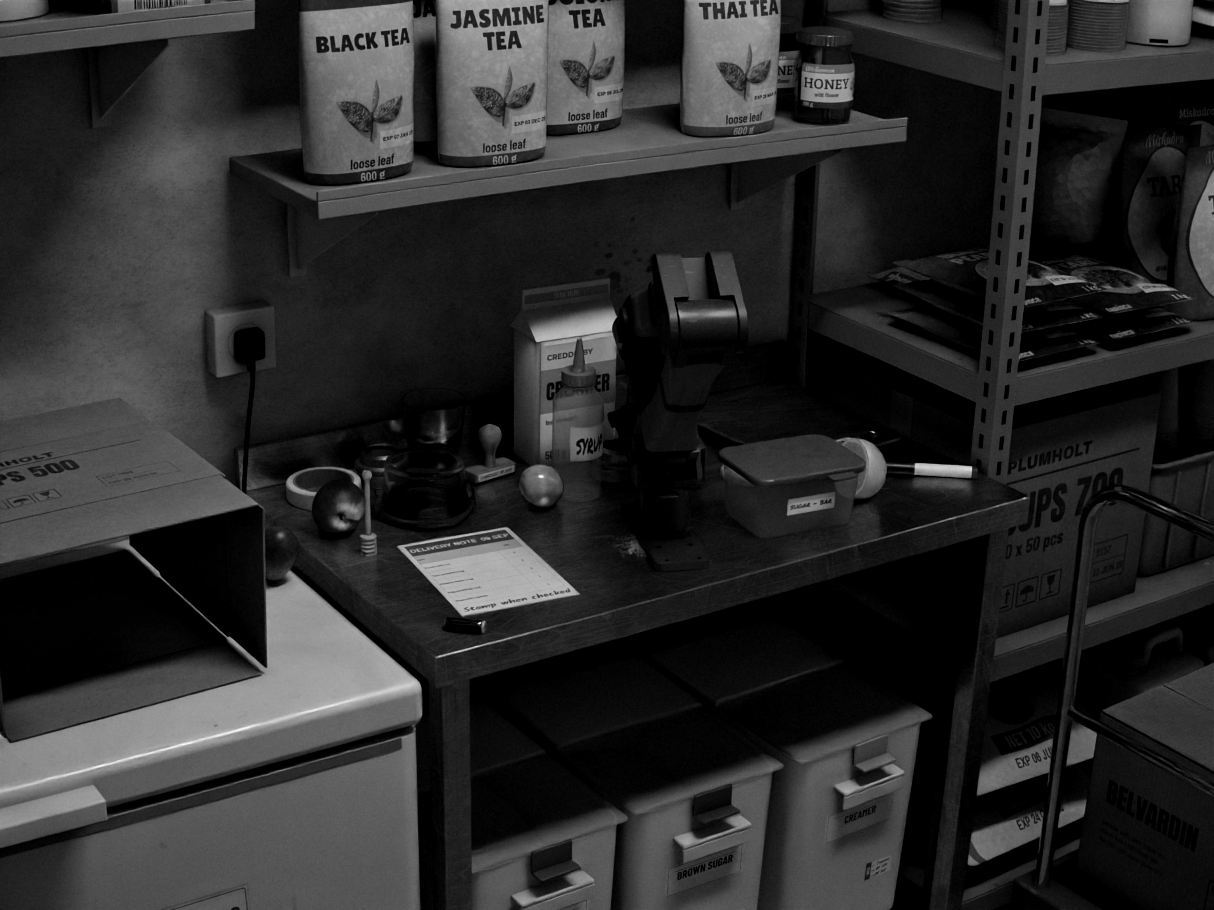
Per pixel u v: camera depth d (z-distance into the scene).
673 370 2.265
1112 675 3.255
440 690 2.226
